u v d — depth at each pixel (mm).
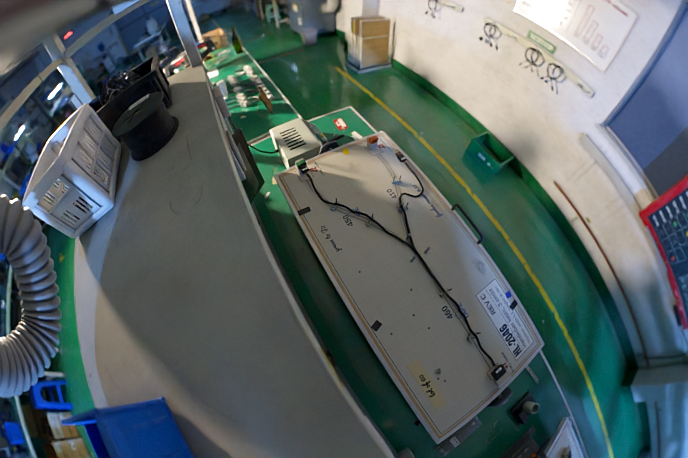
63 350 1099
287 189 754
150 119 324
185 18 383
